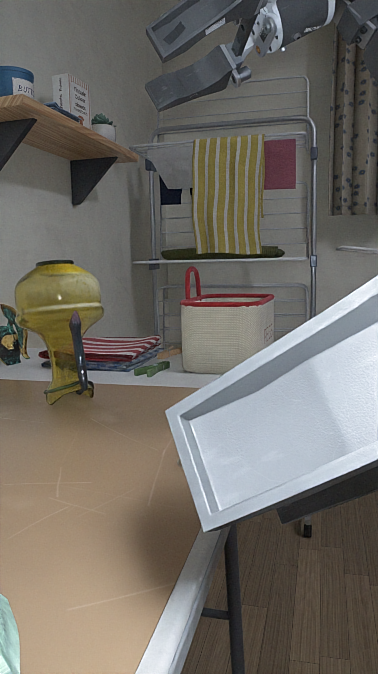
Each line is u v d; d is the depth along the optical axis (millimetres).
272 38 396
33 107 908
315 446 95
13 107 891
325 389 95
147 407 596
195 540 313
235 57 452
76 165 1395
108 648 223
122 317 1805
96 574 279
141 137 1959
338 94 1893
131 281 1885
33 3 1194
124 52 1769
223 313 734
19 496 375
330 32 1996
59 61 1327
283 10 386
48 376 772
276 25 383
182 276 2315
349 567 1521
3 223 1111
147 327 2070
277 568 1531
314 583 1452
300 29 403
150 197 1918
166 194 1815
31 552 301
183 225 2276
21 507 358
